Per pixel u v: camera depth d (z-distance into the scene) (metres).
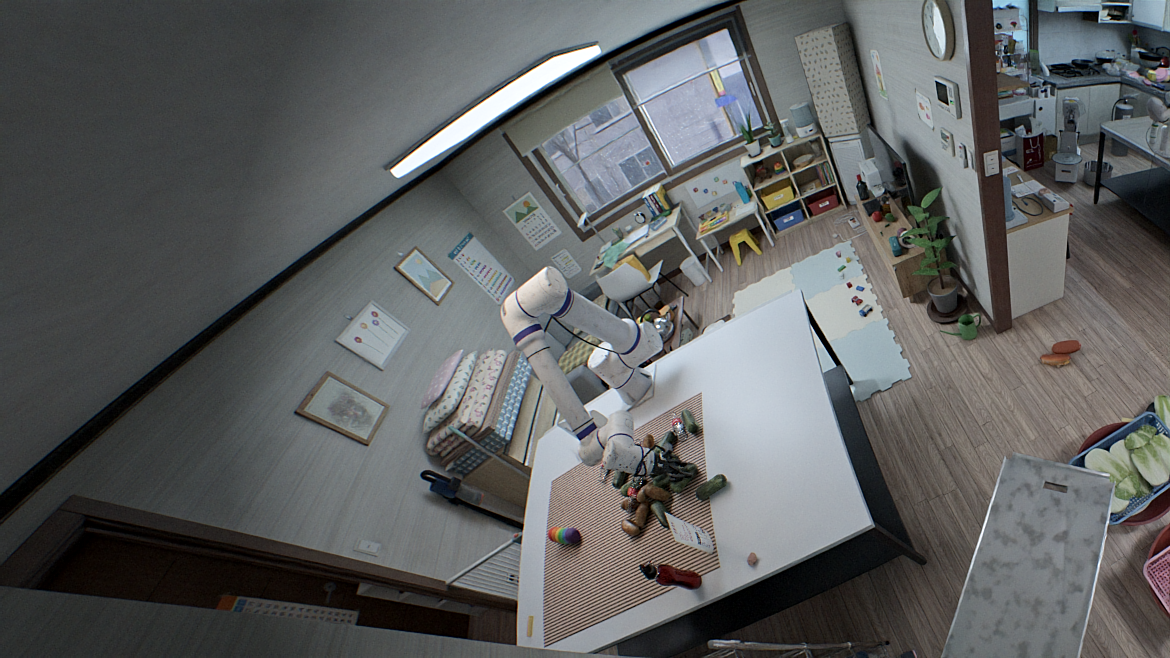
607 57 1.635
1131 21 3.499
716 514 1.164
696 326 2.808
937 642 1.628
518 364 1.517
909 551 1.574
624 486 1.148
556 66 0.675
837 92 2.733
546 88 1.442
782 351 1.580
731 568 1.061
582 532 1.066
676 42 1.893
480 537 1.148
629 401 1.398
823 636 1.616
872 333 2.694
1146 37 3.804
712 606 1.459
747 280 3.154
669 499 1.183
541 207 1.966
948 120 1.744
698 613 1.430
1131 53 3.986
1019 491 1.137
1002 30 2.908
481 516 1.206
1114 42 3.931
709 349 1.609
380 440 0.687
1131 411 2.312
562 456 1.263
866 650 1.536
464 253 1.418
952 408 2.351
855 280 3.028
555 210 2.083
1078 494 1.127
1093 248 3.179
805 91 2.870
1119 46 4.002
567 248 2.357
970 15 1.127
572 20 0.468
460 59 0.250
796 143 2.927
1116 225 3.373
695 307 3.001
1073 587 0.978
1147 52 3.662
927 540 1.913
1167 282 2.941
